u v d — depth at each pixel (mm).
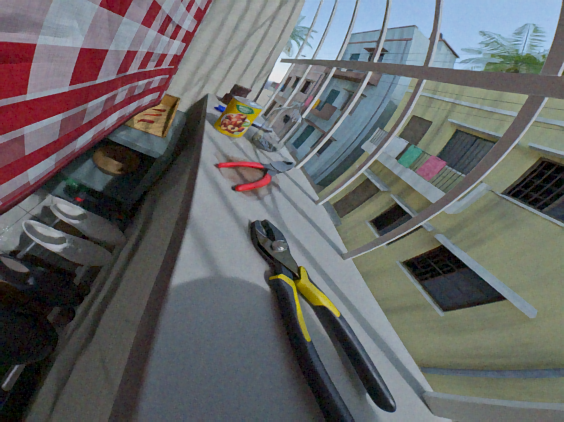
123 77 177
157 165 448
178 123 671
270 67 724
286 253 72
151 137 508
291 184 226
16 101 62
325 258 58
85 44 91
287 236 105
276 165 268
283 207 163
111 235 276
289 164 296
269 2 661
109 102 174
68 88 96
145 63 226
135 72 210
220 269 63
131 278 133
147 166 780
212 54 763
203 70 786
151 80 291
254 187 195
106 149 742
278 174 255
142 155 859
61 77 86
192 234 108
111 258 205
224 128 376
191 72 798
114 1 91
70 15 68
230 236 109
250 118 358
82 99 117
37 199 623
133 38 144
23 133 71
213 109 553
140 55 191
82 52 93
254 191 195
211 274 57
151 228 333
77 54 89
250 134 426
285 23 668
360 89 233
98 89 133
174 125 642
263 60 724
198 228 117
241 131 369
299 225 124
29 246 161
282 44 692
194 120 844
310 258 63
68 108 104
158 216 372
